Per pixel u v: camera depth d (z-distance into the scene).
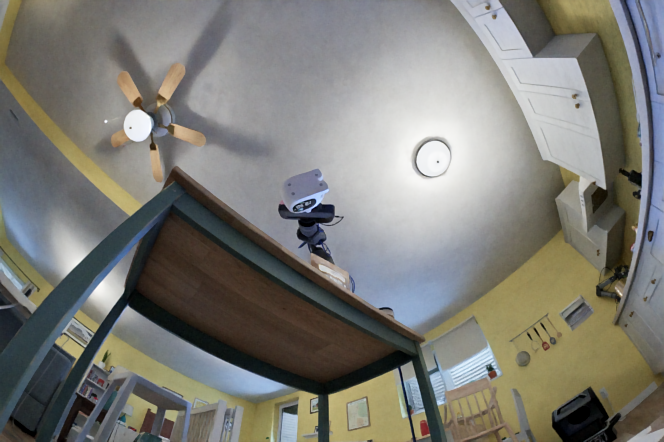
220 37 1.443
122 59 1.425
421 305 2.869
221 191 2.079
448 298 2.827
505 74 1.344
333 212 0.829
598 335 1.274
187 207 0.439
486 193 2.084
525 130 1.748
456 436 1.053
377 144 1.882
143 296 0.640
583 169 1.191
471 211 2.185
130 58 1.433
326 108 1.745
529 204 2.141
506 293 2.574
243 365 0.738
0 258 2.249
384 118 1.777
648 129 0.332
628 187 0.965
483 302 2.787
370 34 1.459
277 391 4.370
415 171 1.991
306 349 0.754
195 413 1.321
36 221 2.257
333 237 2.322
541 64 0.940
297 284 0.534
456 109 1.712
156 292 0.630
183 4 1.270
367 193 2.096
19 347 0.095
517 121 1.715
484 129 1.779
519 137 1.787
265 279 0.584
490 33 1.133
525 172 1.958
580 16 0.572
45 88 1.386
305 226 0.929
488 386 1.149
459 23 1.356
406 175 2.010
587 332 1.403
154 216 0.355
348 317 0.581
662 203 0.392
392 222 2.242
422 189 2.073
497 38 1.123
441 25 1.382
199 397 4.126
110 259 0.248
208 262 0.560
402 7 1.337
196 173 1.989
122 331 3.522
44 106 1.483
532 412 1.377
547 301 2.026
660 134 0.294
